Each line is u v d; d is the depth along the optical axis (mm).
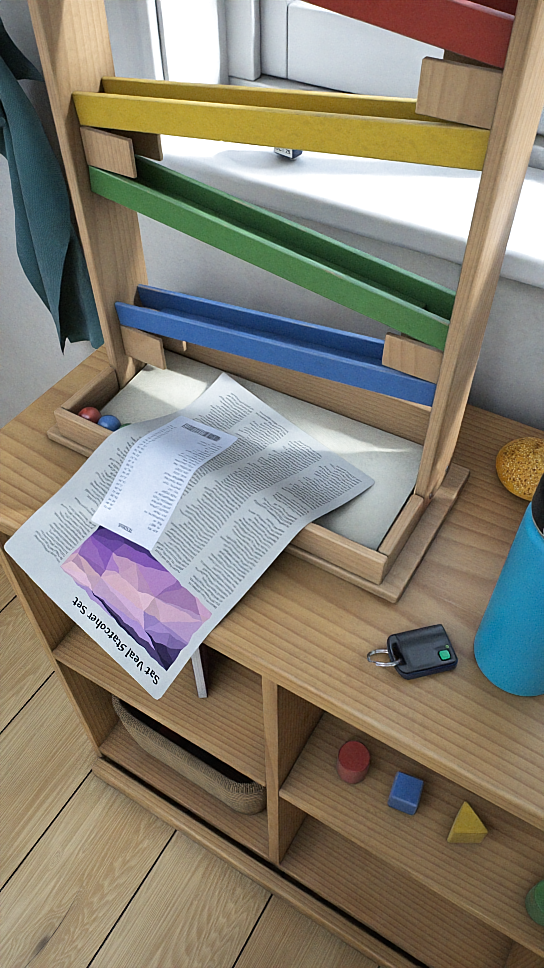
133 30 721
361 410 720
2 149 912
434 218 657
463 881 812
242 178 716
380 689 571
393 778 887
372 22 421
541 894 767
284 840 1084
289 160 736
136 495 669
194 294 947
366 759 863
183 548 639
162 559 640
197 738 922
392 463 692
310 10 761
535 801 515
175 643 615
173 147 756
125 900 1157
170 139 769
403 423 701
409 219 657
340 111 504
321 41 776
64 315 1072
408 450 701
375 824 852
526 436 757
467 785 537
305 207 698
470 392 817
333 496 659
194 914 1144
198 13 753
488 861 826
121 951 1111
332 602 624
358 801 870
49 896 1161
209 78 809
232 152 748
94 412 727
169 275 948
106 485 680
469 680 576
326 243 583
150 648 623
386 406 698
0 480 720
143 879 1178
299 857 1144
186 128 537
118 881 1175
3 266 1131
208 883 1173
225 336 665
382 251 756
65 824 1233
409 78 754
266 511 633
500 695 568
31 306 1163
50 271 950
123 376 781
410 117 482
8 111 814
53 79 554
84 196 628
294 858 1143
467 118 429
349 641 599
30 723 1352
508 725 551
